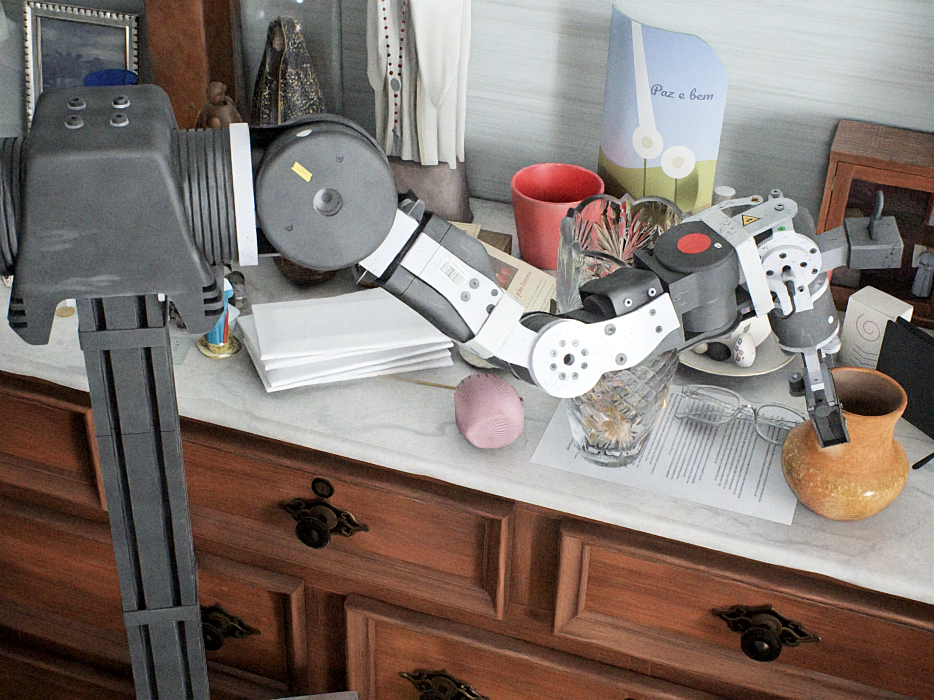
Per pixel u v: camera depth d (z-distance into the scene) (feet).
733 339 4.813
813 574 4.289
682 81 4.986
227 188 3.161
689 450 4.476
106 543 5.332
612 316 3.522
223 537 5.027
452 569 4.802
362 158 3.193
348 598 5.019
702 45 4.902
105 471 3.598
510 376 4.788
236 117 5.231
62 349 4.842
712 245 3.565
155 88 3.286
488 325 3.392
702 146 5.128
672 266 3.534
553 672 4.906
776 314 3.707
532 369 3.438
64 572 5.555
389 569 4.873
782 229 3.593
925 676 4.346
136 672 4.024
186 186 3.147
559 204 5.161
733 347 4.855
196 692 4.112
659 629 4.622
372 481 4.620
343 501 4.805
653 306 3.499
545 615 4.778
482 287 3.383
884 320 4.695
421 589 4.832
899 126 5.144
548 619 4.783
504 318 3.404
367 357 4.733
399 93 5.298
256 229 3.466
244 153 3.177
